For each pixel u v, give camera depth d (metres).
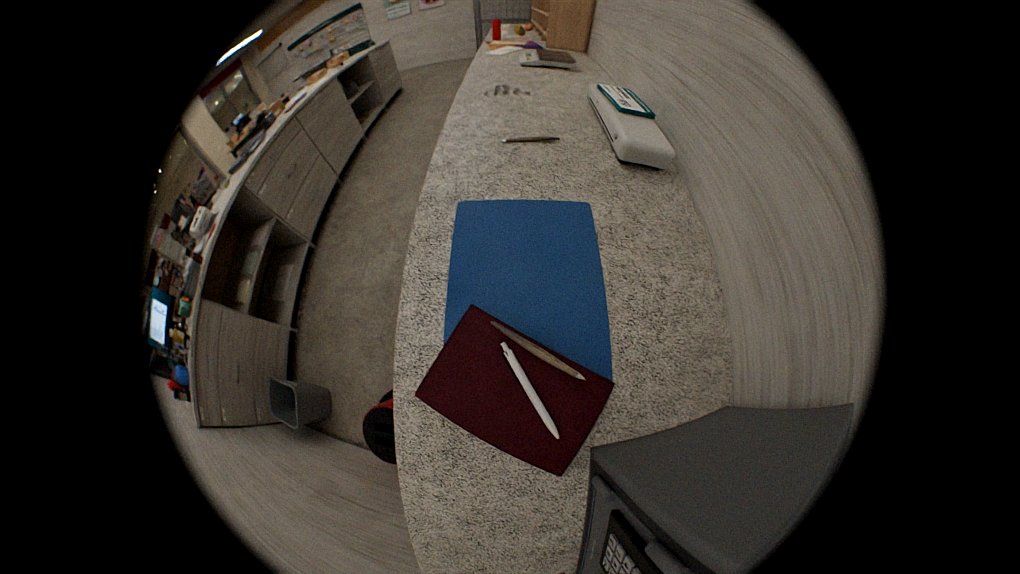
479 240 0.371
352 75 1.405
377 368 1.131
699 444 0.178
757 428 0.137
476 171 0.429
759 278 0.250
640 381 0.301
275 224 0.991
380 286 1.293
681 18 0.162
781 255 0.194
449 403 0.254
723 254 0.347
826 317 0.093
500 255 0.362
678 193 0.428
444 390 0.259
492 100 0.539
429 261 0.363
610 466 0.198
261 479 0.238
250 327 0.722
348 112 1.382
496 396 0.258
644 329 0.327
